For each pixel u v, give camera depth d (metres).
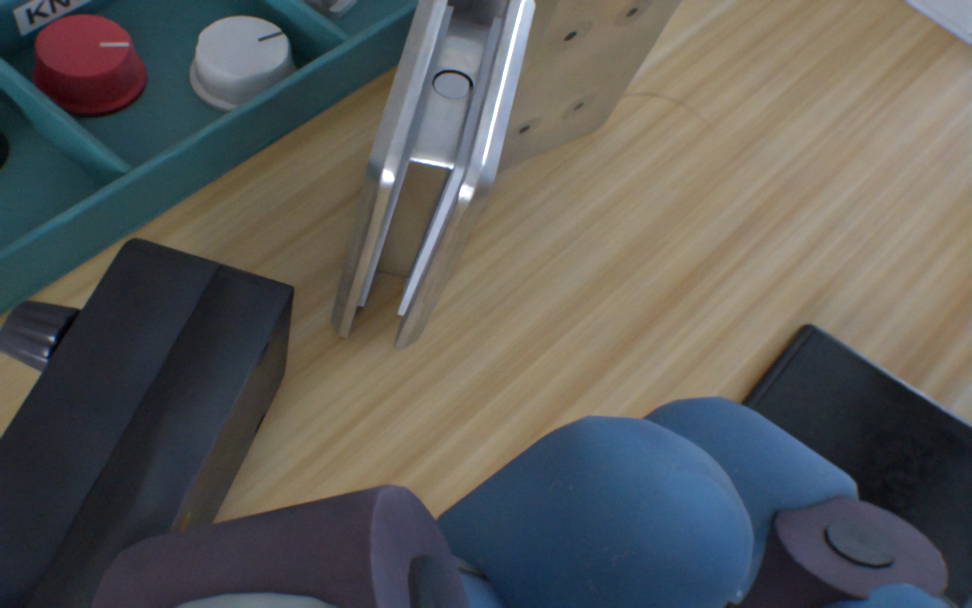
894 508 0.237
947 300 0.276
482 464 0.236
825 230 0.282
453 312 0.255
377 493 0.061
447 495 0.232
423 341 0.250
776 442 0.112
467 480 0.234
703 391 0.253
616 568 0.076
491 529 0.082
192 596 0.058
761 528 0.104
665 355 0.256
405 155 0.178
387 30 0.268
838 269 0.276
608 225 0.274
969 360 0.267
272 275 0.254
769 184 0.288
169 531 0.164
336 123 0.279
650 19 0.235
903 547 0.101
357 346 0.247
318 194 0.267
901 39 0.323
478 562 0.082
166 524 0.164
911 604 0.093
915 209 0.290
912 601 0.093
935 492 0.241
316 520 0.060
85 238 0.238
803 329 0.260
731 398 0.253
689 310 0.264
